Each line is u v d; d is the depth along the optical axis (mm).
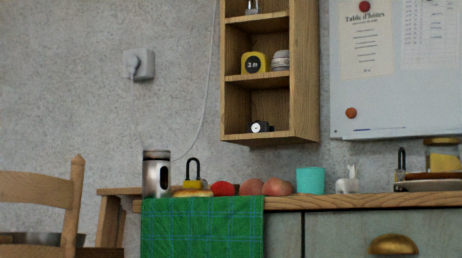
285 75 2529
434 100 2500
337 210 2110
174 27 2894
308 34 2608
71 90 3040
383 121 2555
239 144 2679
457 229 1924
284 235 2089
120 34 2980
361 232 2012
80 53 3039
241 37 2706
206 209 2152
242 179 2740
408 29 2551
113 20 2998
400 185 2020
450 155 2234
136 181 2897
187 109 2847
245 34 2728
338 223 2037
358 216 2019
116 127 2950
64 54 3066
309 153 2657
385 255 1984
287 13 2545
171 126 2864
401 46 2555
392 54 2564
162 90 2892
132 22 2965
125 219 2901
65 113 3041
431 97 2505
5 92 3157
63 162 3023
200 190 2251
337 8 2648
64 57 3065
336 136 2610
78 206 2176
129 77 2892
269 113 2709
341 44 2631
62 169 3022
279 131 2520
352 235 2020
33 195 2020
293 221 2083
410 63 2539
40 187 2043
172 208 2194
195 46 2857
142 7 2955
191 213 2169
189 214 2171
